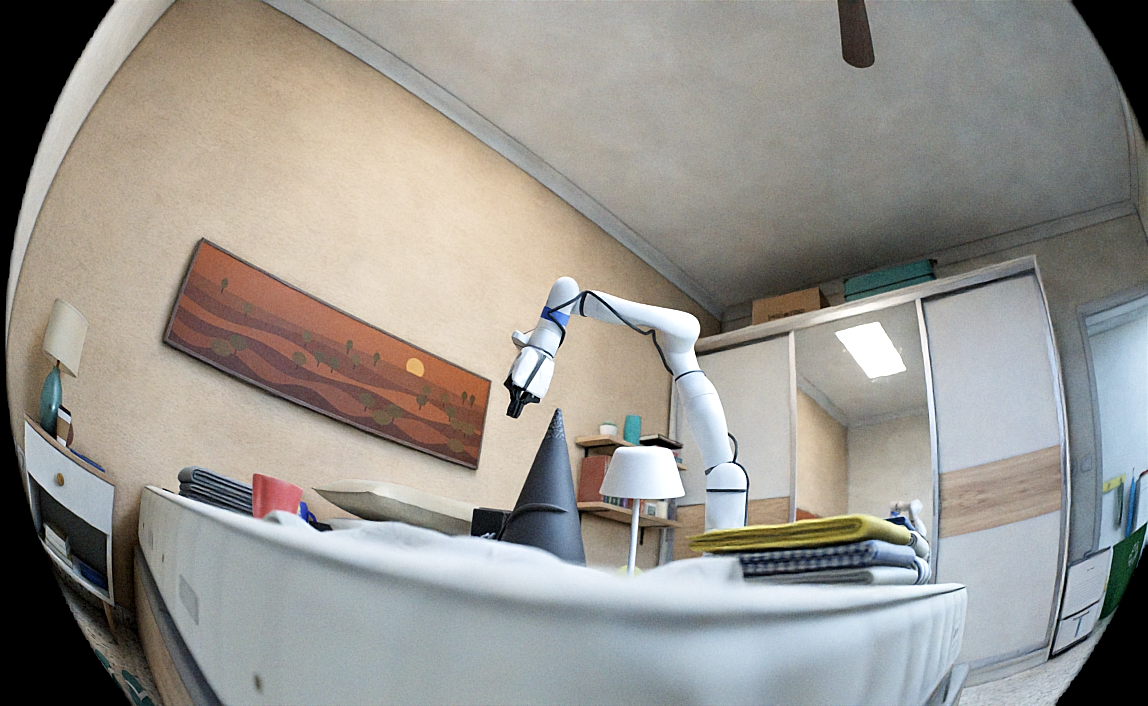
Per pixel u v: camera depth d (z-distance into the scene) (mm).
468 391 2482
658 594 179
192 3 1559
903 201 2966
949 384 2537
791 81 2367
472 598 185
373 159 2341
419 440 2240
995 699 1261
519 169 3053
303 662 234
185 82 1600
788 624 219
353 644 209
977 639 1863
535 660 155
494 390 2630
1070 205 2502
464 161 2758
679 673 154
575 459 2929
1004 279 2464
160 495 870
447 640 178
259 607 294
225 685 319
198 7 1595
